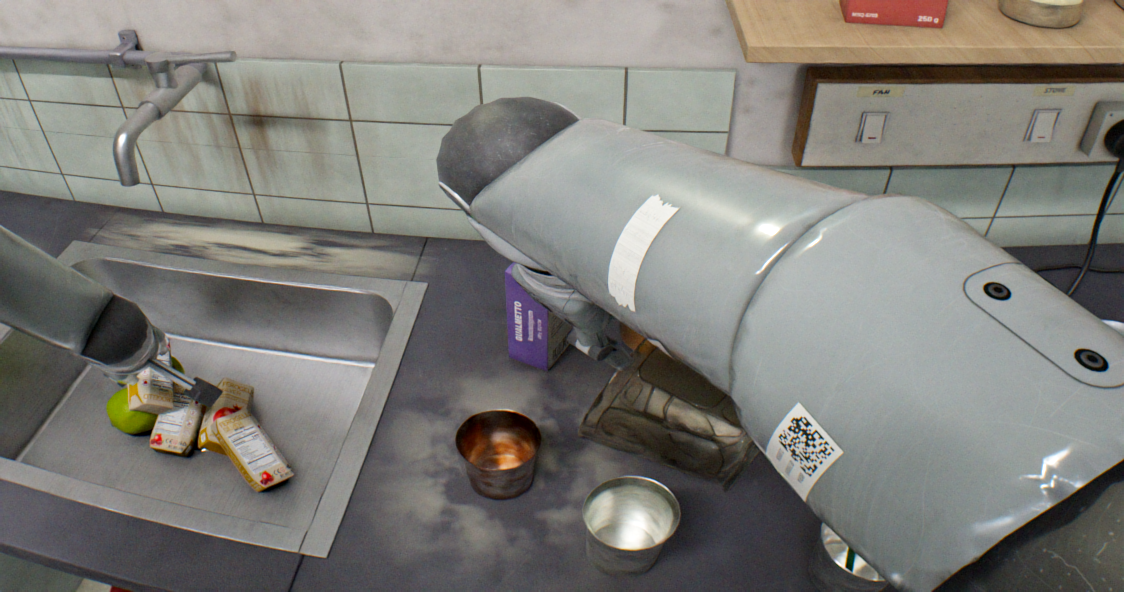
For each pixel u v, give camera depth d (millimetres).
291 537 563
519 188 275
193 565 537
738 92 800
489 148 327
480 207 307
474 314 834
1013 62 499
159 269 946
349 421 850
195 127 965
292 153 952
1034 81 674
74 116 1005
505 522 569
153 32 920
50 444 813
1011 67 700
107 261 964
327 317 918
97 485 615
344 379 919
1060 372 108
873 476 115
